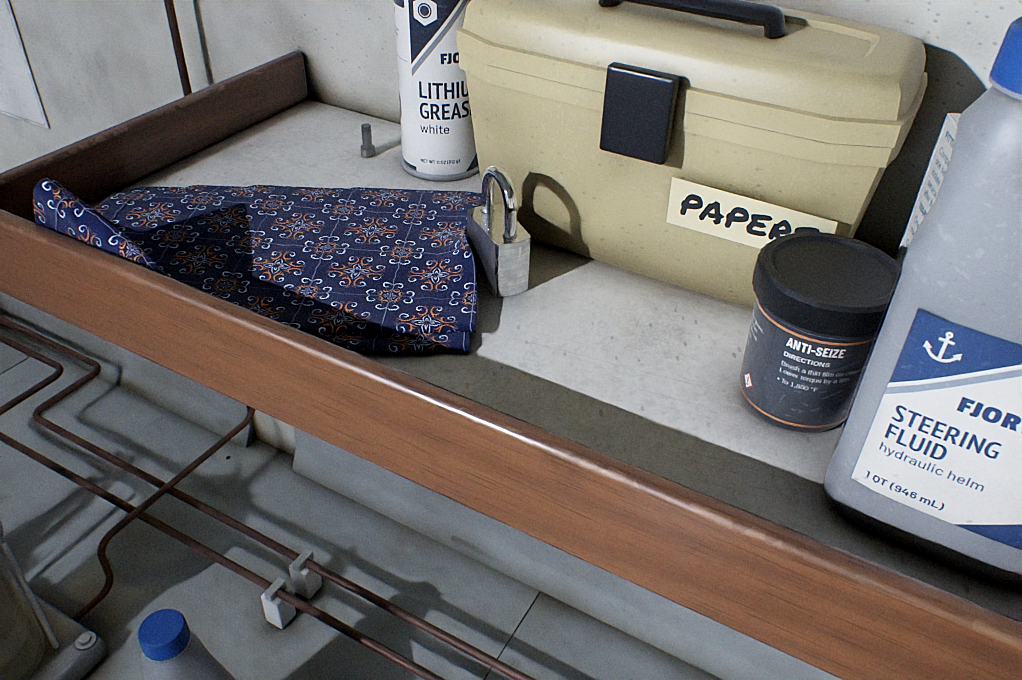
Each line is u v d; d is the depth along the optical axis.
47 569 0.981
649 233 0.530
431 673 0.834
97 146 0.600
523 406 0.454
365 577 0.986
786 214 0.467
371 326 0.491
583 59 0.481
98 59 0.906
